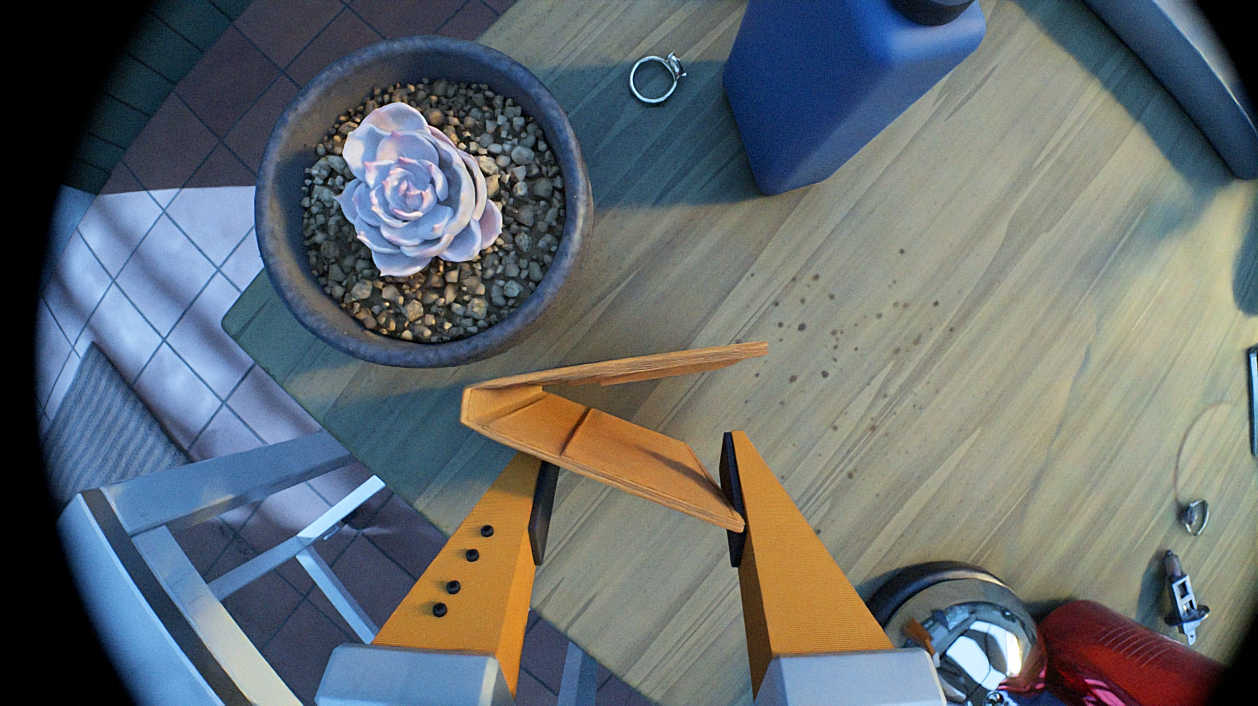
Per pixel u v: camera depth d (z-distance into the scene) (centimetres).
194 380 106.4
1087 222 24.3
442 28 110.4
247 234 107.2
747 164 22.9
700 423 22.8
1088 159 24.3
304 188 14.7
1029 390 24.1
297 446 37.1
